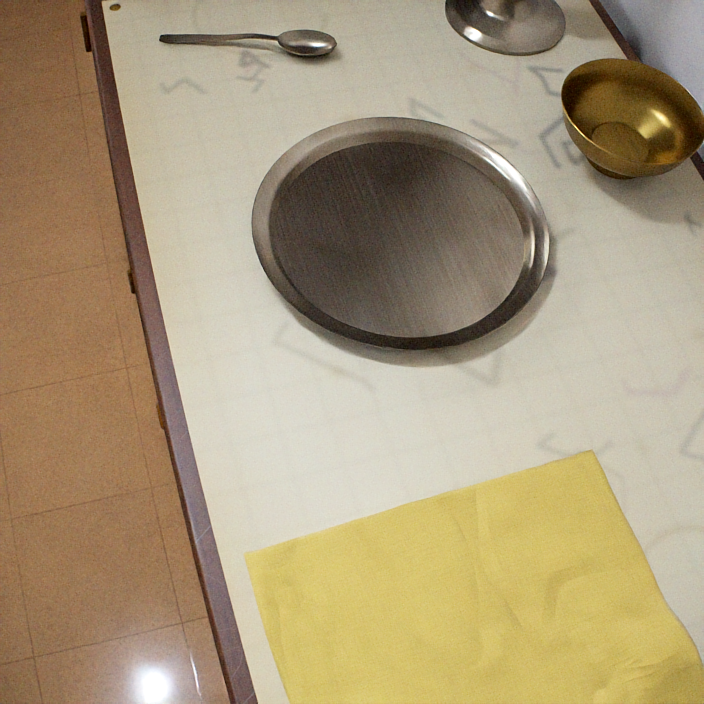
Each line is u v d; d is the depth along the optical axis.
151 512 1.319
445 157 0.692
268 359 0.591
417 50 0.754
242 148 0.677
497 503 0.557
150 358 0.585
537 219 0.661
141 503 1.324
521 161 0.704
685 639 0.519
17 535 1.274
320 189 0.662
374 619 0.515
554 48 0.778
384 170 0.679
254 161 0.672
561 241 0.669
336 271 0.628
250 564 0.520
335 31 0.754
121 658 1.209
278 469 0.554
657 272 0.666
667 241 0.682
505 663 0.510
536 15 0.774
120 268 1.521
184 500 0.539
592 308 0.642
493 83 0.745
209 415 0.566
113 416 1.387
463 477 0.567
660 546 0.559
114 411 1.391
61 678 1.184
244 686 0.488
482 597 0.529
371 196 0.665
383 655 0.506
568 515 0.560
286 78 0.719
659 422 0.603
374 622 0.514
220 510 0.537
